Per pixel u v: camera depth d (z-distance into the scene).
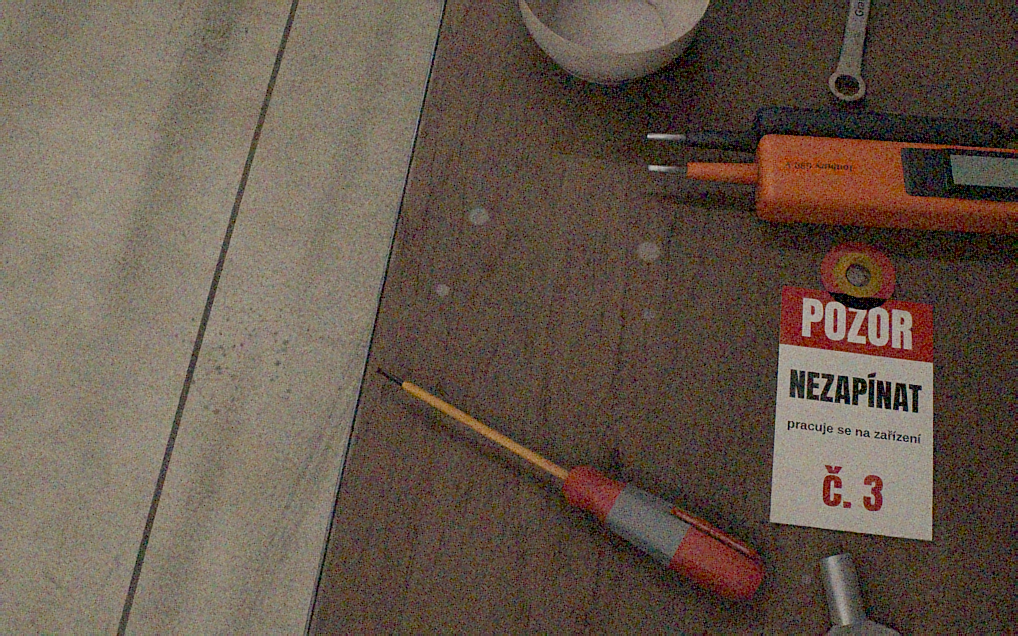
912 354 0.667
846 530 0.626
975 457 0.643
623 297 0.688
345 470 0.649
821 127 0.706
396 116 1.806
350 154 1.780
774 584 0.617
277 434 1.602
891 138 0.705
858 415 0.653
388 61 1.848
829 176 0.688
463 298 0.689
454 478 0.645
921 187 0.682
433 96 0.747
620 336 0.678
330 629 0.612
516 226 0.708
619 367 0.670
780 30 0.764
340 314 1.673
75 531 1.549
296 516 1.555
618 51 0.753
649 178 0.720
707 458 0.647
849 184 0.686
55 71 1.854
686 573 0.610
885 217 0.690
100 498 1.568
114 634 1.492
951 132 0.703
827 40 0.760
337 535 0.633
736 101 0.742
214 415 1.614
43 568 1.529
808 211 0.690
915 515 0.628
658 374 0.668
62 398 1.627
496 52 0.760
